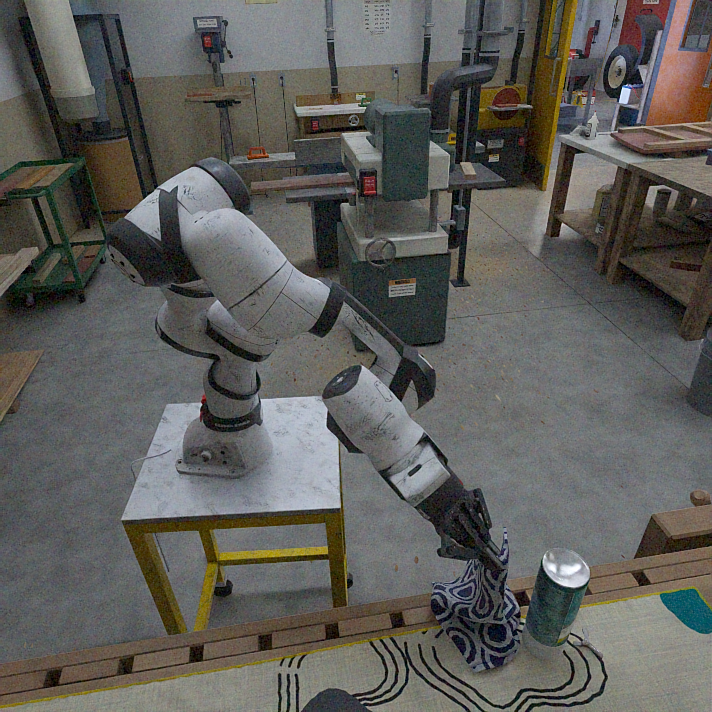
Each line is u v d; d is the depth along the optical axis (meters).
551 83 5.088
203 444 1.162
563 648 0.781
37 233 4.265
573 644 0.800
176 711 0.745
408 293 2.932
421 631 0.828
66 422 2.665
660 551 0.990
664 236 3.920
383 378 0.793
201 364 3.064
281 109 5.462
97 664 0.804
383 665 0.787
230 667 0.793
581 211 4.445
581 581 0.693
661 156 3.503
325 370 2.969
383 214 3.054
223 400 1.100
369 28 5.189
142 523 1.094
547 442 2.424
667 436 2.430
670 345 3.060
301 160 3.735
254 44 5.118
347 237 3.073
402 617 0.859
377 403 0.698
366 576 1.885
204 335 1.017
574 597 0.691
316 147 3.676
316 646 0.815
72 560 1.983
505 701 0.741
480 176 2.869
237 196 0.759
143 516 1.092
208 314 1.016
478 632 0.815
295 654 0.805
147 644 0.827
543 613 0.730
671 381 2.775
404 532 2.037
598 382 2.789
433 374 0.810
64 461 2.430
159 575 1.195
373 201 2.699
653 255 3.594
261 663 0.796
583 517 2.067
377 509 2.135
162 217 0.705
